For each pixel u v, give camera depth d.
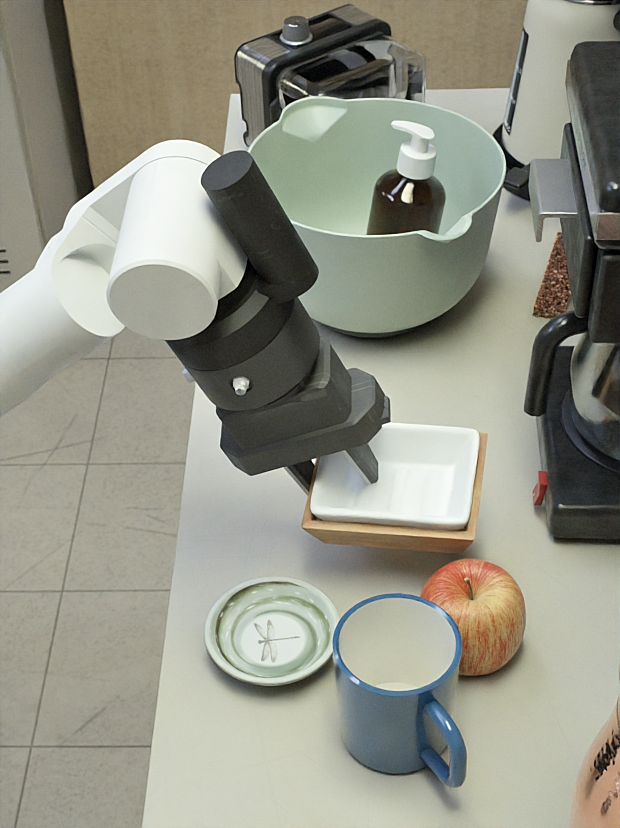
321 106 1.251
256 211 0.777
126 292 0.767
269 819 0.848
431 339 1.206
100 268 0.872
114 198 0.840
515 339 1.202
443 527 0.921
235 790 0.864
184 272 0.752
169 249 0.755
